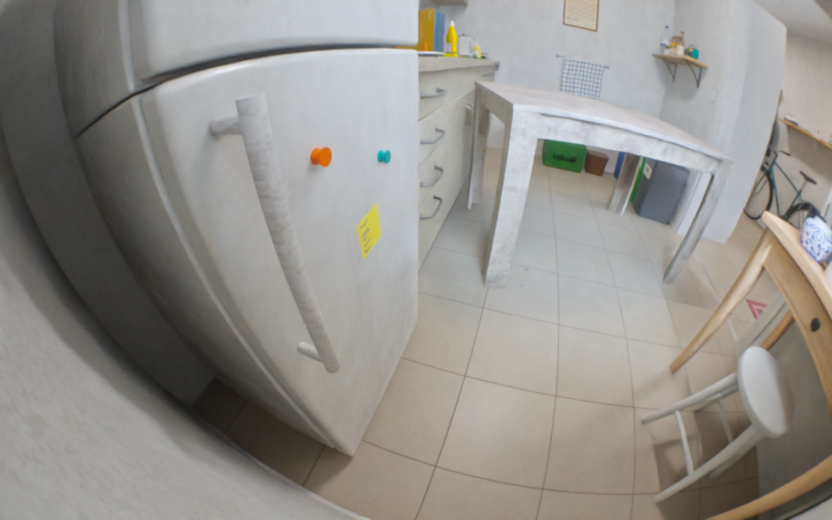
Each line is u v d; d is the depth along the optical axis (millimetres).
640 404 757
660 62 1640
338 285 448
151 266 357
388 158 483
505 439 743
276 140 256
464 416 815
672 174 1502
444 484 645
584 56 1956
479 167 1712
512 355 988
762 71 675
